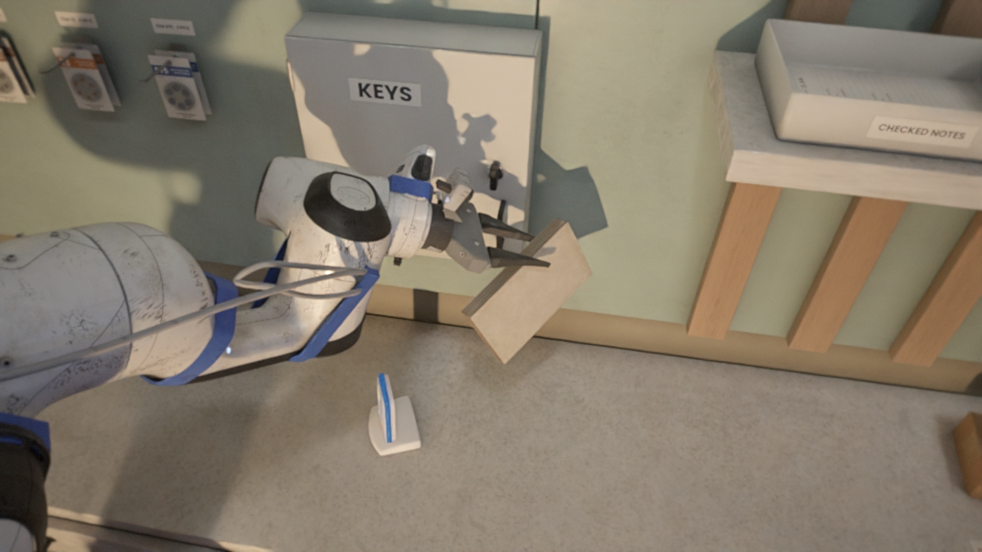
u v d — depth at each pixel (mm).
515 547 918
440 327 1217
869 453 1033
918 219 890
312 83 818
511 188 874
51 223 1193
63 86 982
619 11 775
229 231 1129
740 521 949
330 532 929
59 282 397
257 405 1085
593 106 862
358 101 824
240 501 961
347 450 1026
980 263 891
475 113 808
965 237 883
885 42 698
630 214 966
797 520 950
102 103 954
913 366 1100
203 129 993
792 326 1051
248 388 1109
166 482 980
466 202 770
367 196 662
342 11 832
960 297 934
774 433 1059
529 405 1093
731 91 687
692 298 1053
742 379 1138
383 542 920
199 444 1029
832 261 931
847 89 682
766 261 980
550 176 945
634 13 773
